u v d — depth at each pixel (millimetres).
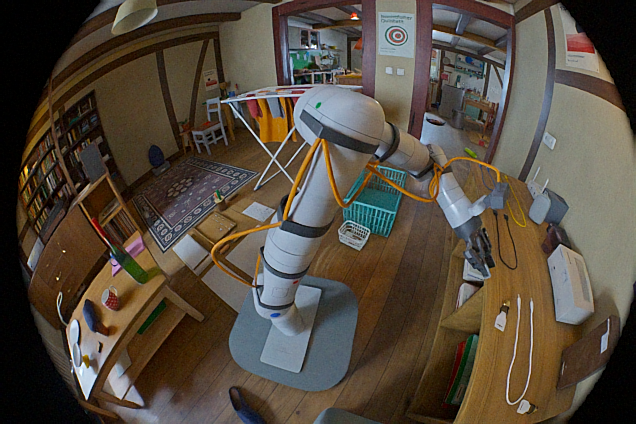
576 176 390
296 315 543
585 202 318
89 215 772
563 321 224
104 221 958
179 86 2203
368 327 915
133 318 454
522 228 553
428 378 524
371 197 1705
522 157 1061
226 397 591
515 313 328
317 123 188
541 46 370
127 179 1963
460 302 714
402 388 650
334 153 205
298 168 2130
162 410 386
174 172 2355
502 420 122
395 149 314
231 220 1533
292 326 550
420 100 1905
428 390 485
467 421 166
